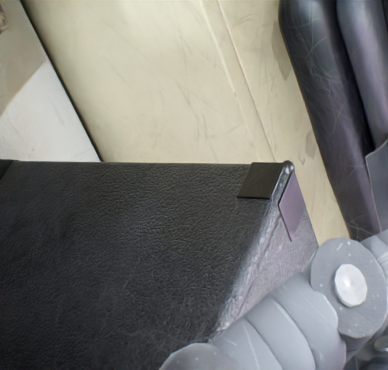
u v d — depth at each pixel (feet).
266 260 1.261
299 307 0.442
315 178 2.201
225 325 1.165
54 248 1.494
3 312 1.435
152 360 1.175
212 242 1.288
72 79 2.132
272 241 1.278
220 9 1.786
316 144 2.204
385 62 1.943
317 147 2.209
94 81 2.087
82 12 1.938
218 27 1.774
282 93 2.032
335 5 1.950
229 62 1.815
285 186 1.311
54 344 1.307
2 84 1.931
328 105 2.074
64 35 2.031
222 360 0.412
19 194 1.693
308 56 1.993
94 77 2.076
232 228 1.288
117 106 2.102
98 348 1.249
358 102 2.100
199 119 1.961
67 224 1.527
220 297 1.195
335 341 0.441
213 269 1.244
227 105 1.875
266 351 0.423
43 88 2.047
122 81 2.025
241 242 1.255
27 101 2.001
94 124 2.210
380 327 0.453
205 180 1.410
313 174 2.190
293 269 1.340
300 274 0.459
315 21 1.926
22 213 1.635
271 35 1.980
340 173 2.211
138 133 2.129
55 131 2.086
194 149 2.046
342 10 1.892
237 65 1.845
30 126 2.011
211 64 1.817
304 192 2.145
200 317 1.187
